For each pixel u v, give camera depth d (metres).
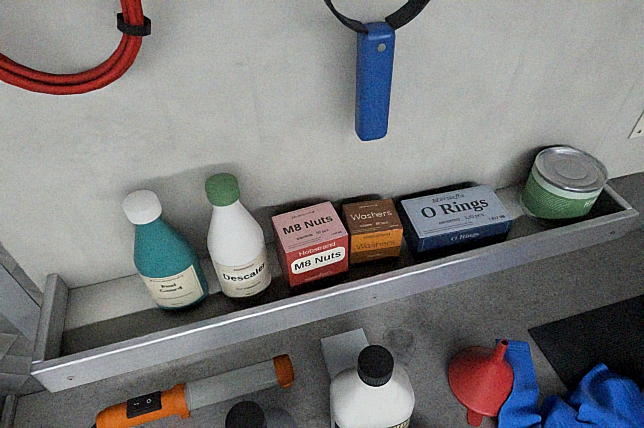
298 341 0.771
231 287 0.515
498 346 0.632
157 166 0.474
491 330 0.777
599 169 0.592
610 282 0.842
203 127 0.457
